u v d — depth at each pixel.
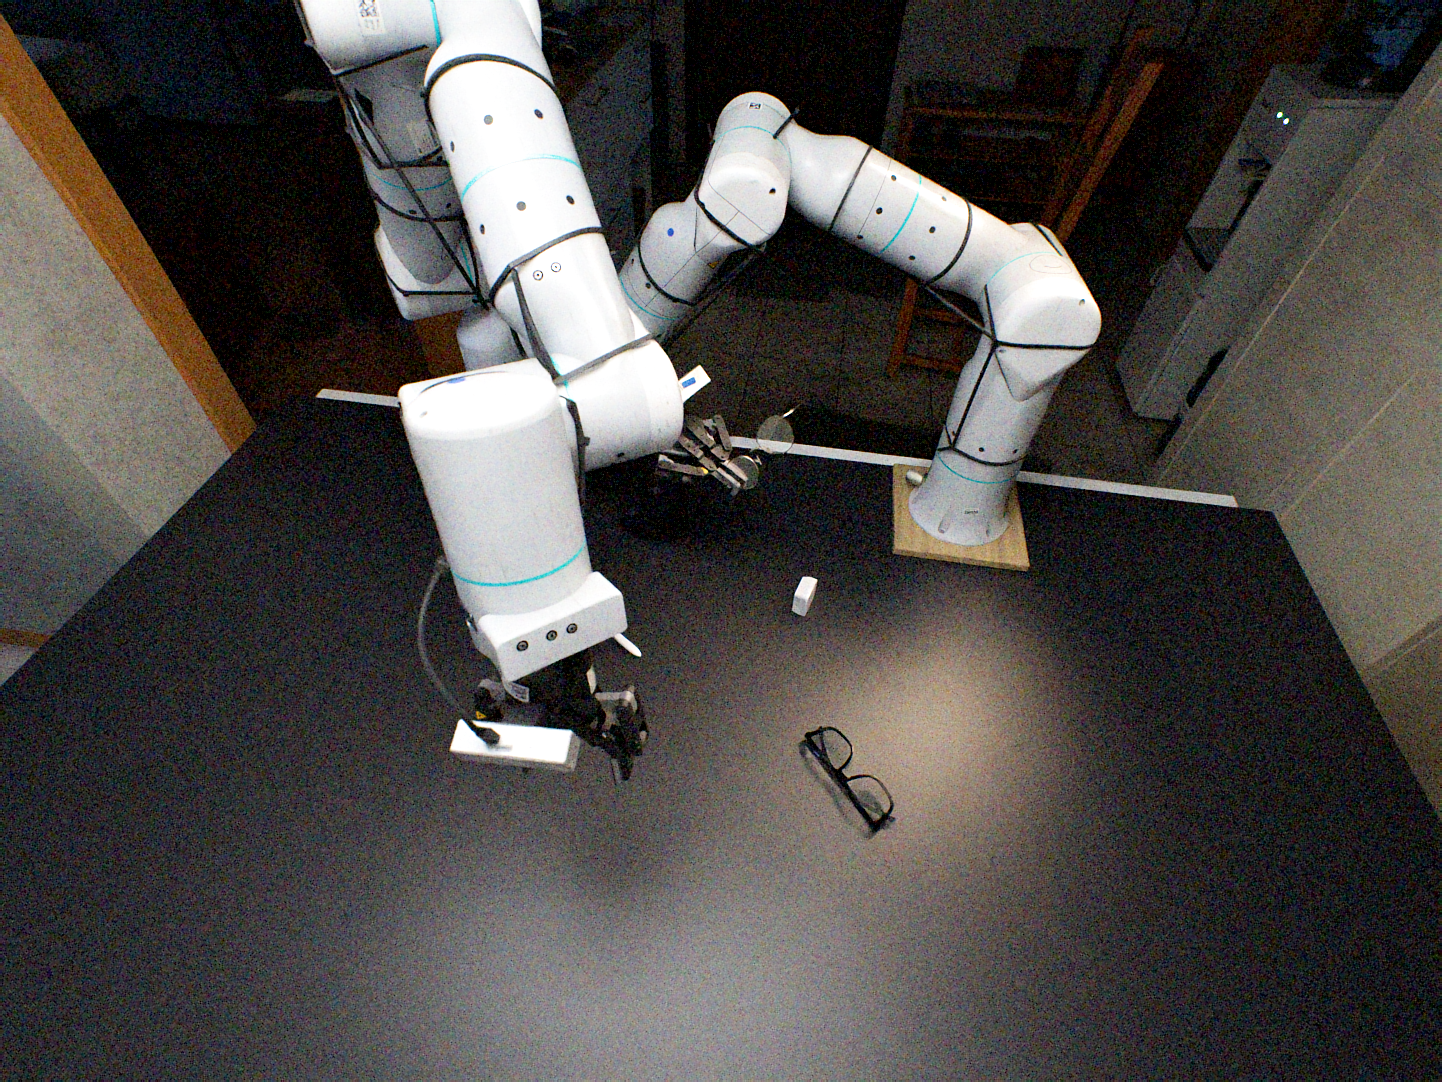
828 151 0.827
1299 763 0.900
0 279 1.078
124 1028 0.705
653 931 0.763
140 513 1.343
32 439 1.202
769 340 2.834
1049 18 3.344
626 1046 0.694
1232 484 1.725
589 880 0.797
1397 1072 0.696
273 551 1.124
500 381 0.468
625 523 1.141
